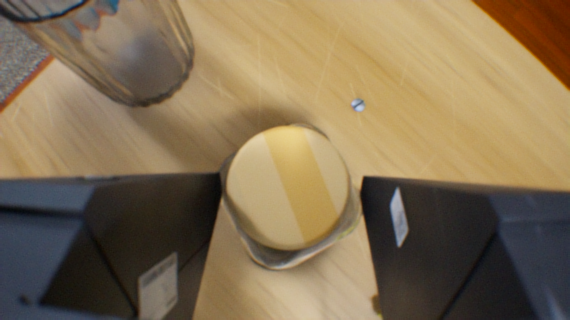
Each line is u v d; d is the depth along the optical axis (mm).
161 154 198
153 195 69
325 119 201
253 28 214
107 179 63
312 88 205
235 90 205
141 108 204
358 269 184
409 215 80
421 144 198
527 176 193
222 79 207
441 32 213
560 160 195
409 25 214
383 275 100
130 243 59
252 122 201
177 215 85
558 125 200
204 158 197
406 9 217
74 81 208
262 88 205
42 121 203
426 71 207
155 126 201
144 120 202
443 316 59
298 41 212
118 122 202
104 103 205
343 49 211
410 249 78
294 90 205
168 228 78
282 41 212
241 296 181
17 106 205
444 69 208
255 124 201
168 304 77
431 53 210
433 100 203
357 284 182
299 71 208
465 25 214
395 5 217
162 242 75
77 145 199
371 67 208
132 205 60
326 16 216
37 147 199
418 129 200
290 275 183
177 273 84
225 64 209
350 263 184
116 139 200
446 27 214
